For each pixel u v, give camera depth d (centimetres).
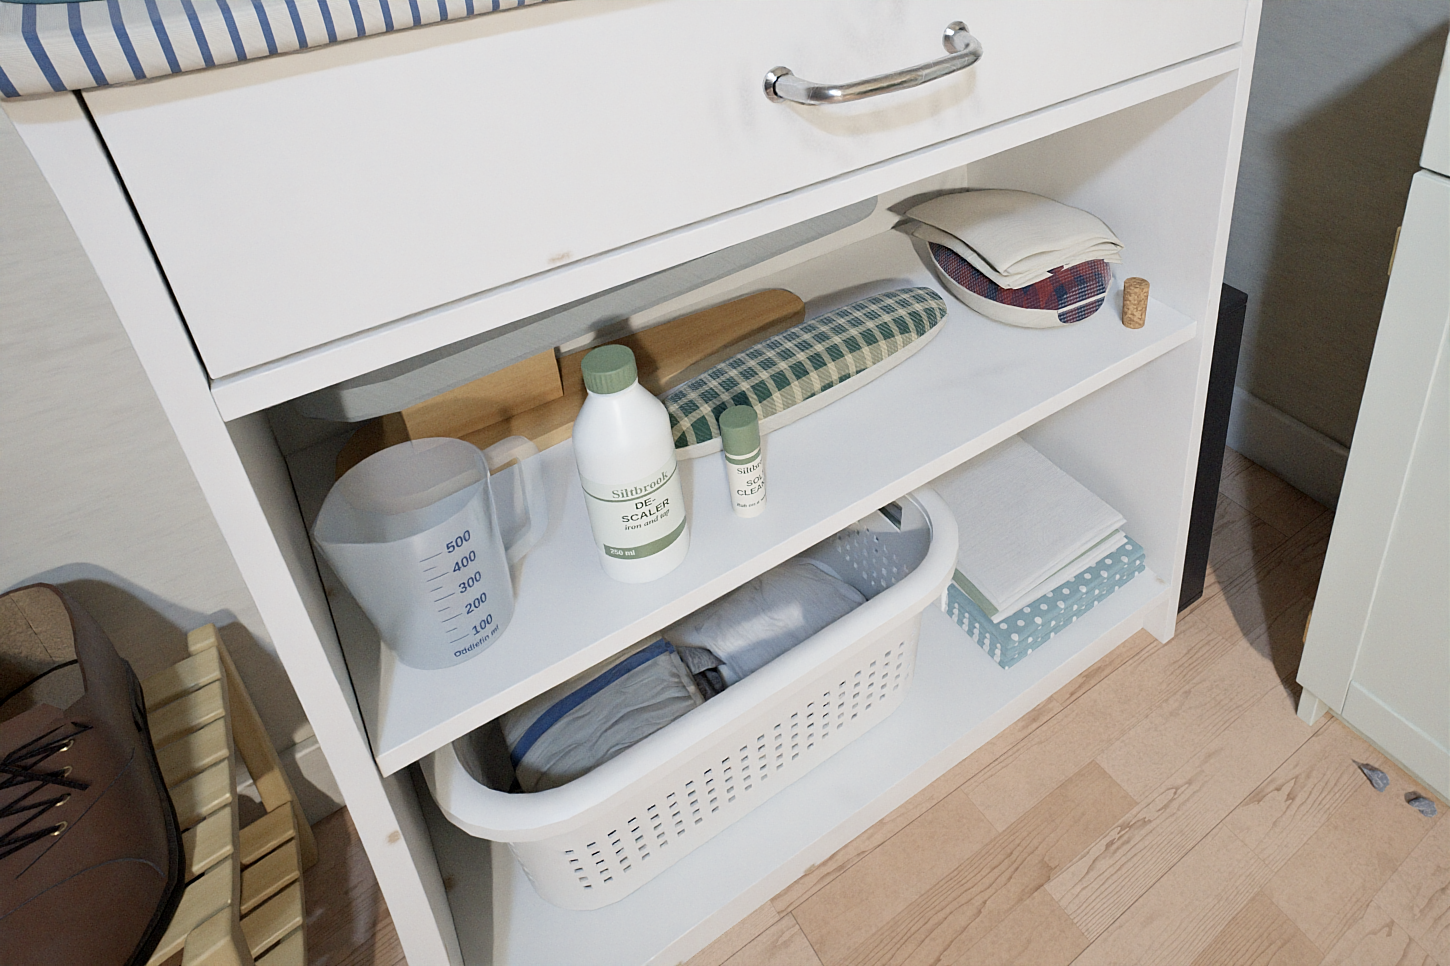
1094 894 90.1
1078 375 87.2
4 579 77.2
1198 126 87.2
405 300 48.1
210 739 74.4
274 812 90.2
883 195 110.1
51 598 75.7
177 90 39.6
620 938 79.7
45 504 76.5
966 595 103.8
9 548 76.5
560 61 48.3
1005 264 87.2
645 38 50.5
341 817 99.1
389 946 89.2
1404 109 108.2
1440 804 96.5
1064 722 105.6
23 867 62.2
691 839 83.6
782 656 79.4
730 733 75.6
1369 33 108.9
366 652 63.9
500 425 81.8
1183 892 90.0
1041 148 104.6
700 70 52.9
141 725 73.9
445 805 69.6
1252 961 85.3
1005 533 106.3
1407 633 87.8
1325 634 95.2
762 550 70.6
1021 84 67.7
